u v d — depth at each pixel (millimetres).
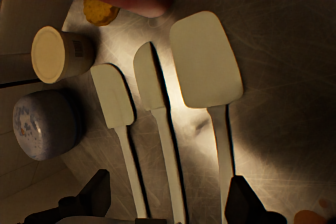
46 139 278
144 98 219
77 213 98
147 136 245
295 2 92
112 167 307
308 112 112
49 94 294
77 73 263
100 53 251
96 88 270
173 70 193
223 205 189
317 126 109
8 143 478
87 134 323
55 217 106
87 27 250
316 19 87
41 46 240
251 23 123
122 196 312
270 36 116
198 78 166
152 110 218
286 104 125
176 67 174
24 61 316
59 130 284
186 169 220
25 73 340
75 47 228
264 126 144
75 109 306
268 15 111
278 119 133
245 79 145
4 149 486
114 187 318
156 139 237
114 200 328
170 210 253
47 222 102
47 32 224
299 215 134
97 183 126
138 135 255
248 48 133
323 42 89
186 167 219
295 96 117
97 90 269
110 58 244
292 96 119
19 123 303
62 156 395
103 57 250
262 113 143
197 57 160
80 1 240
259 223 67
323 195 115
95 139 314
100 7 209
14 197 760
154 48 198
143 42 205
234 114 163
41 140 280
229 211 107
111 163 306
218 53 144
